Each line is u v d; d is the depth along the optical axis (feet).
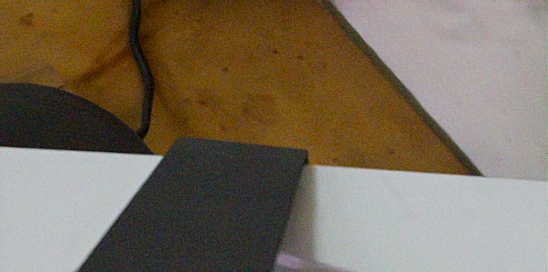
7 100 1.940
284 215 0.266
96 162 0.311
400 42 3.083
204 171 0.295
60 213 0.278
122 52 2.823
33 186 0.292
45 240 0.263
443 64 3.011
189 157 0.307
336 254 0.267
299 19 3.093
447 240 0.279
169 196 0.272
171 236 0.245
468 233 0.284
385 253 0.270
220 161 0.306
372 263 0.264
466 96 2.994
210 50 2.924
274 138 2.837
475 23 2.908
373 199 0.300
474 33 2.919
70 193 0.290
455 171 2.981
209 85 2.860
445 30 2.975
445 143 3.086
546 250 0.280
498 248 0.278
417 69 3.072
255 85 2.911
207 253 0.237
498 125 2.955
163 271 0.225
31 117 1.928
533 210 0.302
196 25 2.955
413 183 0.314
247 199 0.275
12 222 0.272
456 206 0.300
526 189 0.316
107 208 0.282
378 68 3.159
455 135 3.056
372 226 0.284
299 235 0.275
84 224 0.273
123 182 0.299
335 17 3.206
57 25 2.801
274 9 3.082
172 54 2.874
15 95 1.956
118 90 2.755
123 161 0.313
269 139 2.830
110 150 1.946
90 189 0.293
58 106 1.961
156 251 0.235
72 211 0.279
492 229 0.288
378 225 0.284
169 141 2.723
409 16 3.037
